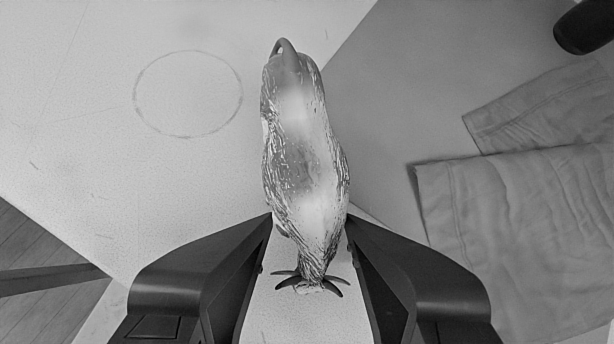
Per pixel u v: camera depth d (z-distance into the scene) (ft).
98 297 2.848
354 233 0.407
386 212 0.611
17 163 0.534
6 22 0.614
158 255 0.525
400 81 0.722
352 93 0.688
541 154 0.659
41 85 0.585
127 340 0.201
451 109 0.721
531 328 0.579
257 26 0.715
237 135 0.619
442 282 0.225
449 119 0.711
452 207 0.608
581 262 0.624
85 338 2.155
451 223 0.611
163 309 0.219
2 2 0.626
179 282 0.224
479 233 0.616
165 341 0.201
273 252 0.558
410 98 0.711
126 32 0.652
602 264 0.624
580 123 0.767
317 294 0.548
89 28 0.640
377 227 0.376
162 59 0.646
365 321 0.547
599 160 0.683
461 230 0.613
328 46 0.731
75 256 2.922
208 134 0.610
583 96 0.799
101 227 0.524
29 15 0.627
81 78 0.603
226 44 0.684
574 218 0.631
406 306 0.234
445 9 0.827
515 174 0.617
